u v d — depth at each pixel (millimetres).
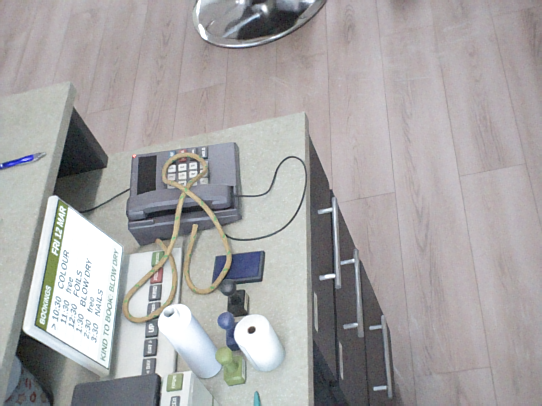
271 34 3294
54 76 3632
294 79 3127
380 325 1920
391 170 2708
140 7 3750
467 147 2666
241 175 1617
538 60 2799
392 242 2533
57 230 1383
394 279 2450
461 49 2946
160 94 3324
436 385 2207
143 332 1429
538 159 2551
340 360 1555
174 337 1262
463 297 2342
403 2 3200
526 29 2905
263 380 1324
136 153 1753
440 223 2520
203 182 1582
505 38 2910
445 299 2356
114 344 1426
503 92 2761
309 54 3187
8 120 1620
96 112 3383
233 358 1338
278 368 1329
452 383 2197
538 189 2484
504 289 2317
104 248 1469
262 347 1281
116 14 3776
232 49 3355
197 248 1538
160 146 1743
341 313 1647
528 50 2841
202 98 3227
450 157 2663
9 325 1291
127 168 1733
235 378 1316
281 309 1396
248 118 3075
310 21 3307
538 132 2614
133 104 3339
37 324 1263
